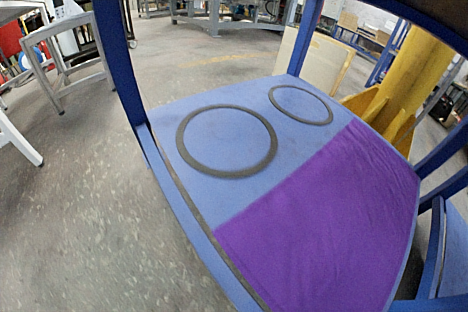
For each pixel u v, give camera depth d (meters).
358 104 0.750
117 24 0.202
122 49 0.241
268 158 0.344
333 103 0.563
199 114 0.421
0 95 0.797
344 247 0.229
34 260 0.224
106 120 0.630
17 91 0.835
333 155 0.374
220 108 0.446
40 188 0.369
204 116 0.417
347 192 0.306
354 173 0.342
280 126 0.423
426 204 0.376
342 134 0.437
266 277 0.199
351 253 0.221
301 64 0.641
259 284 0.192
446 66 0.299
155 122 0.386
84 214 0.363
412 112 0.513
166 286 0.296
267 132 0.401
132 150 0.540
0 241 0.194
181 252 0.356
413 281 0.277
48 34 0.357
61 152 0.485
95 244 0.320
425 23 0.190
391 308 0.194
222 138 0.372
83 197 0.395
